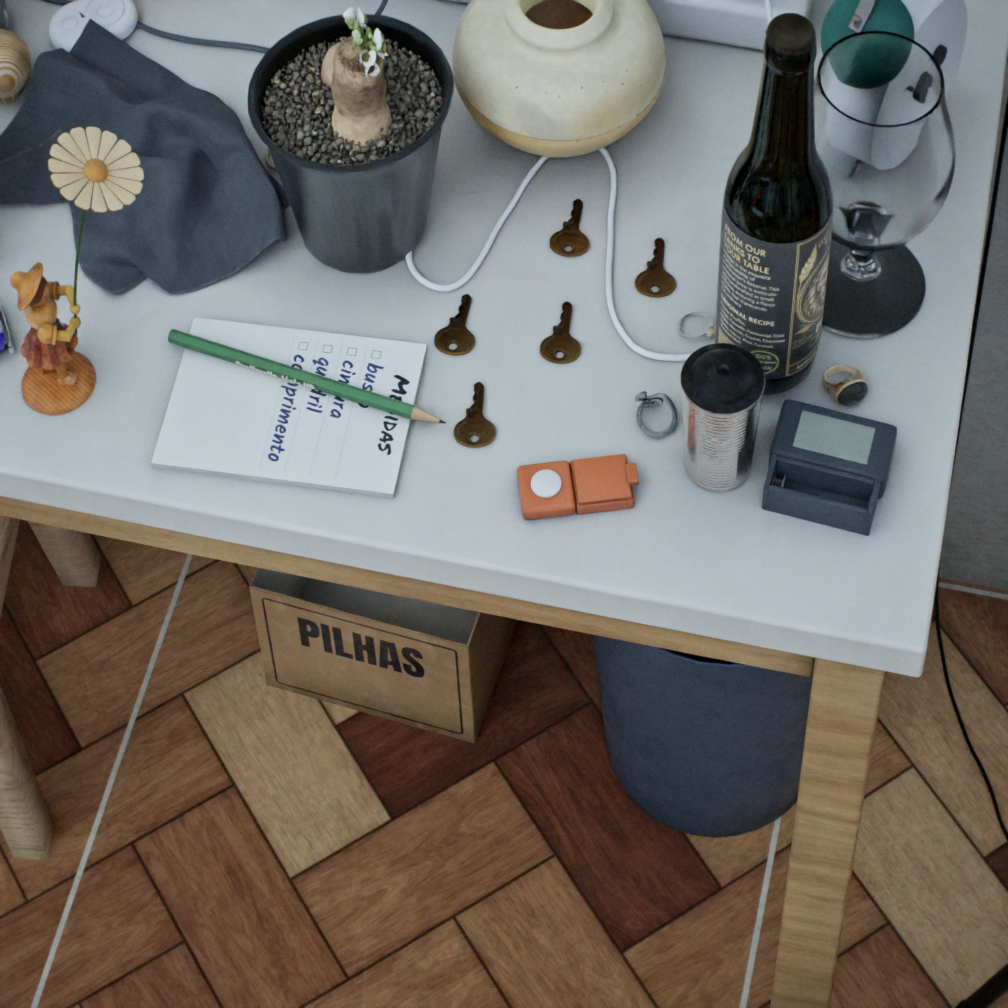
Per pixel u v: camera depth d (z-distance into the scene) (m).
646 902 2.020
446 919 2.017
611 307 1.389
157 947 2.008
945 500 1.310
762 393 1.269
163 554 2.239
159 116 1.450
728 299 1.303
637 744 1.977
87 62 1.518
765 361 1.321
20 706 2.148
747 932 2.001
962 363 1.363
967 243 1.415
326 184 1.339
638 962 1.988
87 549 2.197
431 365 1.373
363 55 1.281
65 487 1.337
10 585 2.224
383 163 1.322
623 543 1.299
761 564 1.289
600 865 2.041
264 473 1.328
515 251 1.421
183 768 2.107
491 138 1.474
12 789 1.990
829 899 1.506
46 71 1.490
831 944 1.547
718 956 1.989
